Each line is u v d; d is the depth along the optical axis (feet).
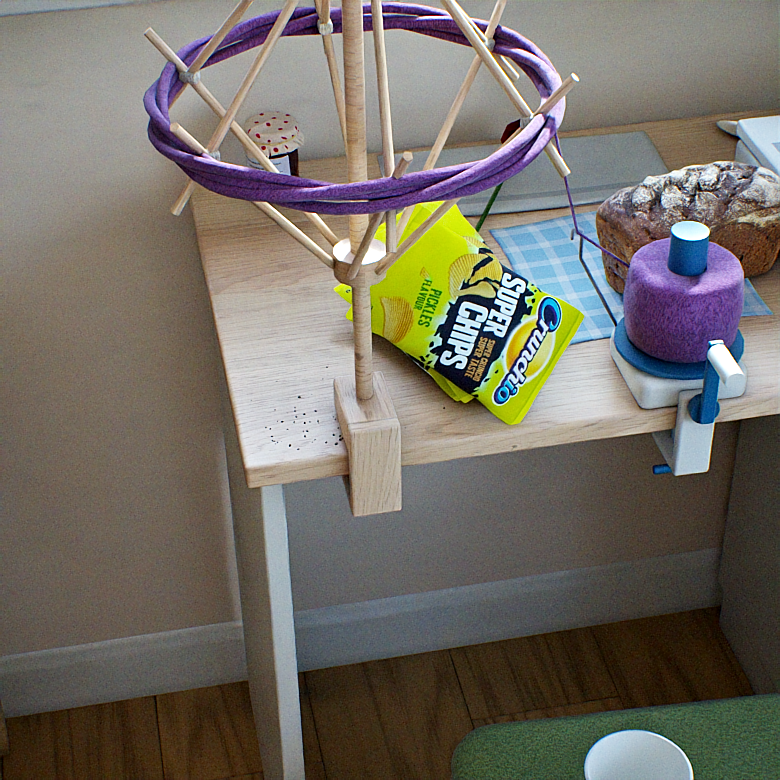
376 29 3.229
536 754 4.353
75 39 4.939
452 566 6.567
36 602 6.246
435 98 5.298
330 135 5.303
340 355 4.347
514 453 6.274
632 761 3.988
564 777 4.287
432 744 6.387
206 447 5.963
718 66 5.435
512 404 4.071
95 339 5.591
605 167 5.157
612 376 4.240
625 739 3.950
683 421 4.093
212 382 5.795
